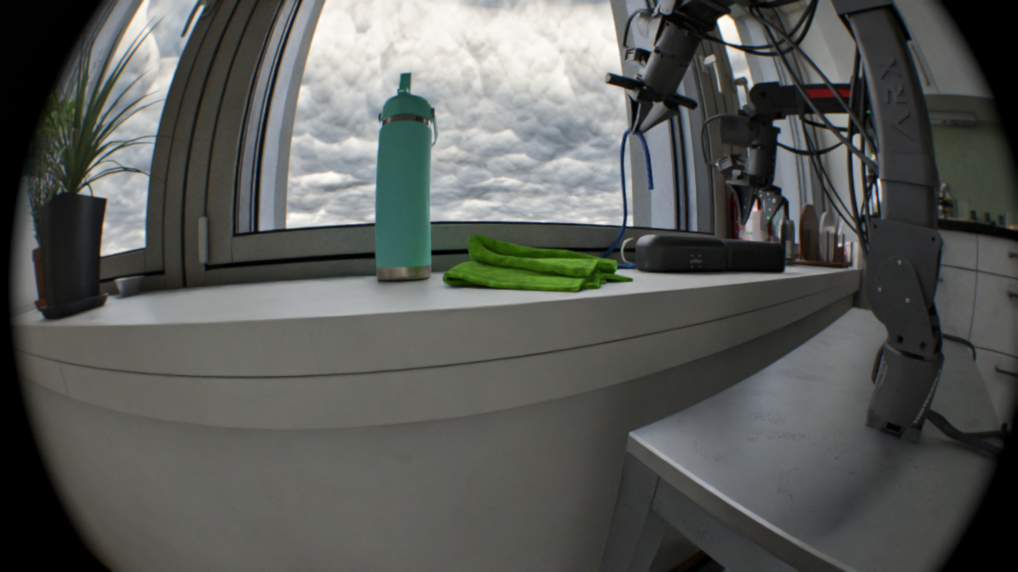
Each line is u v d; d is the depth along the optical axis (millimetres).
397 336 186
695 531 120
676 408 323
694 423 180
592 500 295
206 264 367
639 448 170
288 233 422
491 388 213
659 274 421
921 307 75
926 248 73
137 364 105
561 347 230
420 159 357
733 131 447
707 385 342
